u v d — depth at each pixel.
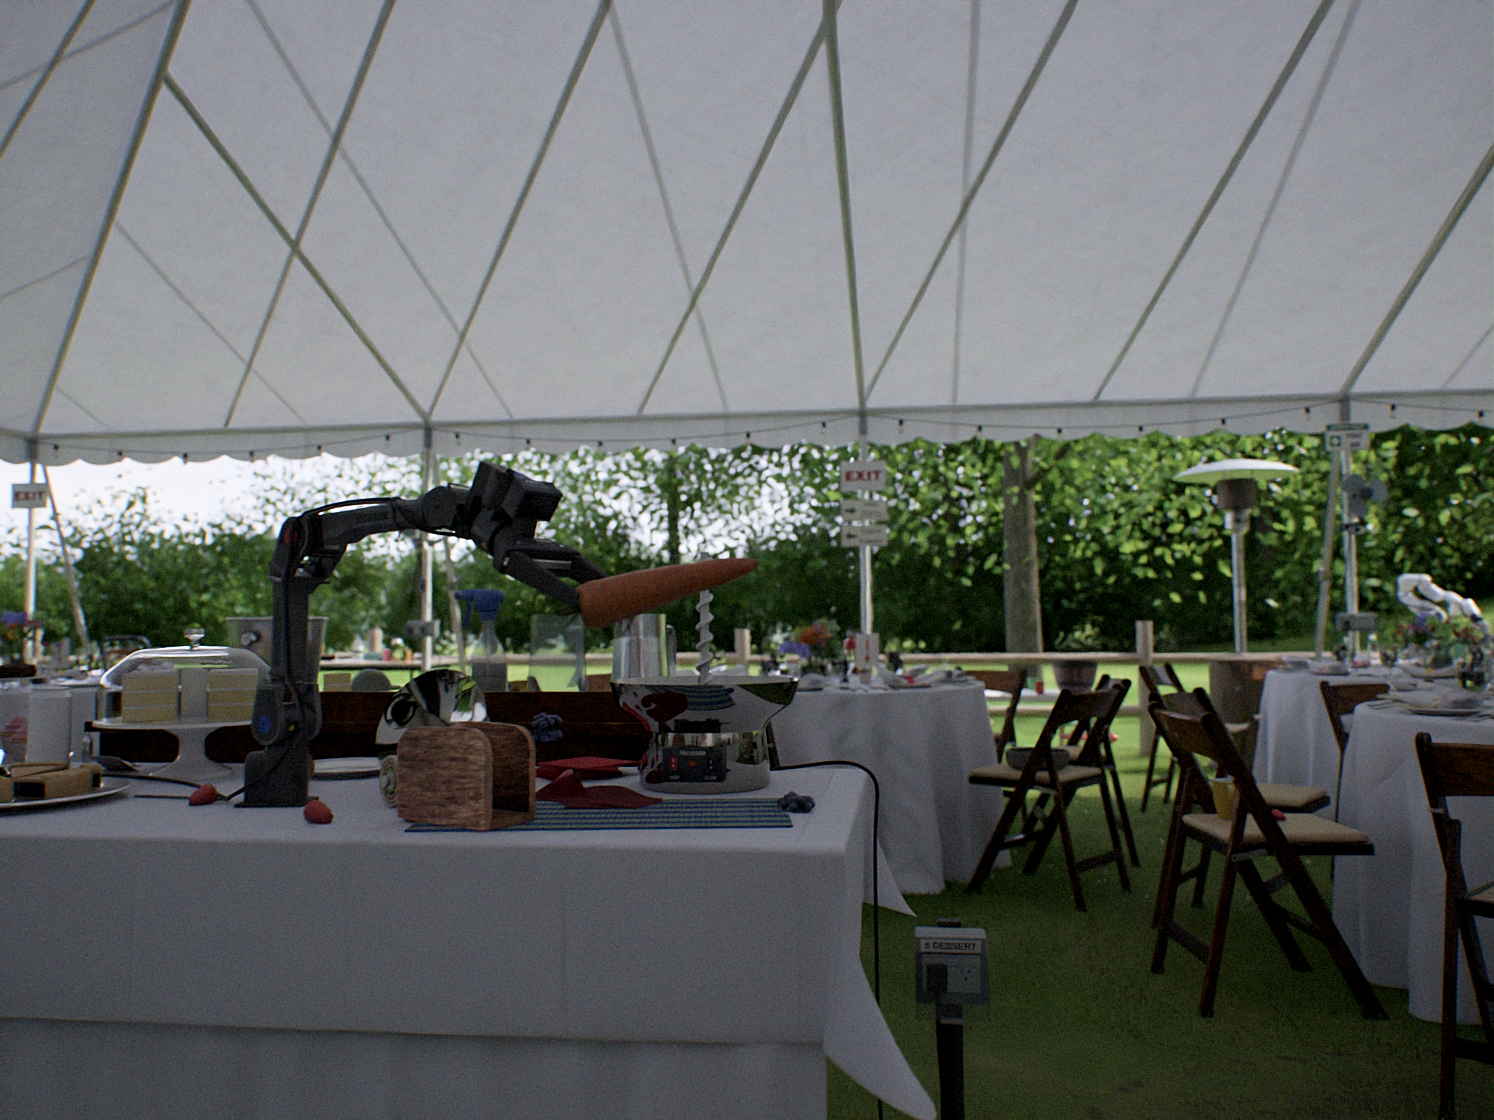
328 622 30.749
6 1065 1.571
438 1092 1.489
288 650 1.772
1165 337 7.051
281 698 1.772
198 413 8.393
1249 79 5.195
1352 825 3.689
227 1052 1.526
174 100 5.593
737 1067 1.436
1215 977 3.078
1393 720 3.276
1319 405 7.574
